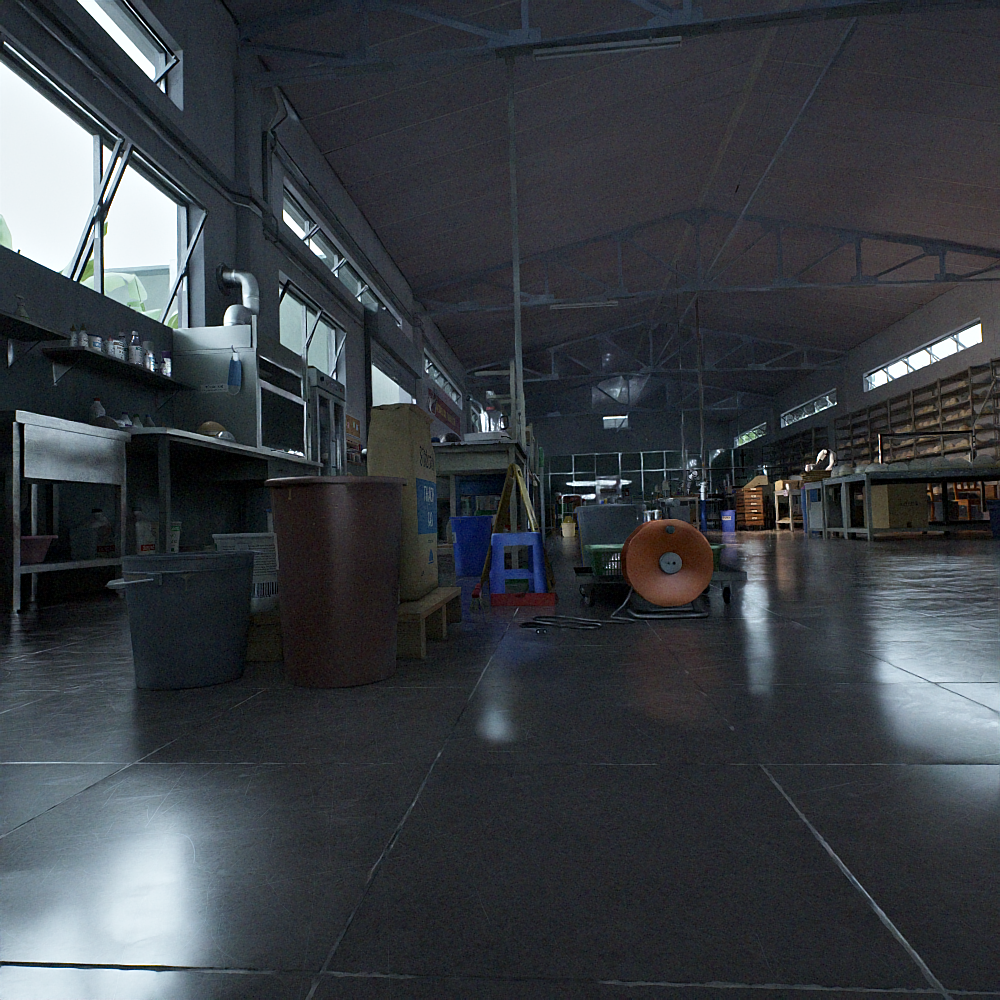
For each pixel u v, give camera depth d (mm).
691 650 1633
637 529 2273
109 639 2071
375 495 1387
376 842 690
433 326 14770
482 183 9603
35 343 3537
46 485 3522
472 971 488
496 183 9702
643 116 8973
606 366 24014
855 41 7802
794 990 458
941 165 9752
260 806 789
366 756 950
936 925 525
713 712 1112
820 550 5810
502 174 9503
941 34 7471
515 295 5676
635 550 2168
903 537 8072
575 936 525
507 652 1675
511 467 3288
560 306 12537
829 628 1885
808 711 1102
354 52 5901
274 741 1029
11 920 569
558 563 5102
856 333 17132
